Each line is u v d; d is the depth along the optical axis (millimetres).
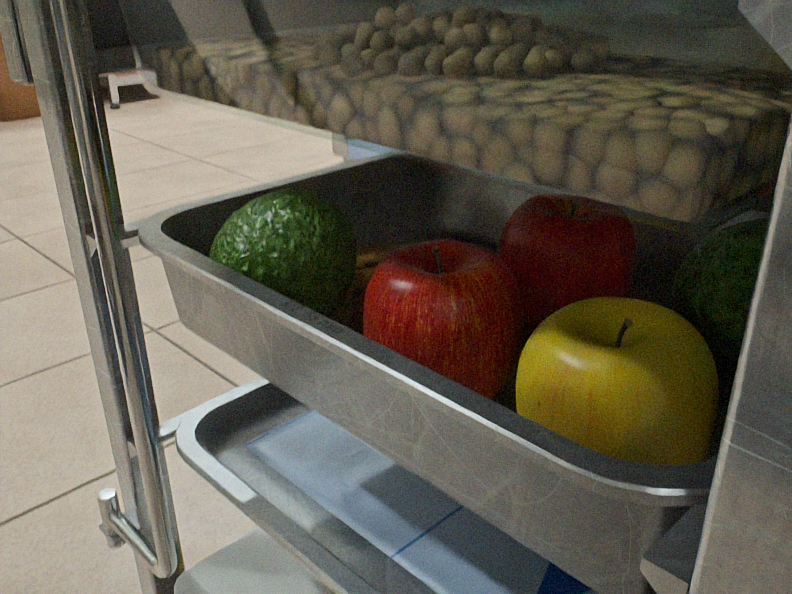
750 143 201
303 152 2334
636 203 197
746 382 148
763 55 332
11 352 1213
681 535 191
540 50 269
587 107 216
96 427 1024
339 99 269
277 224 345
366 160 501
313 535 395
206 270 337
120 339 350
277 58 305
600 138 198
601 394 259
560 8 700
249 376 1140
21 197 1948
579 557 245
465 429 261
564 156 208
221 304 366
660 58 294
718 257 353
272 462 445
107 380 433
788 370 141
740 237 350
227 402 476
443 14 318
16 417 1047
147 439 376
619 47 378
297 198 353
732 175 199
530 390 280
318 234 345
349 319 407
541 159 214
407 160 519
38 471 940
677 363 261
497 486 261
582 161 205
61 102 363
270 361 353
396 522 398
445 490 288
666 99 218
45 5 345
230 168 2178
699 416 263
